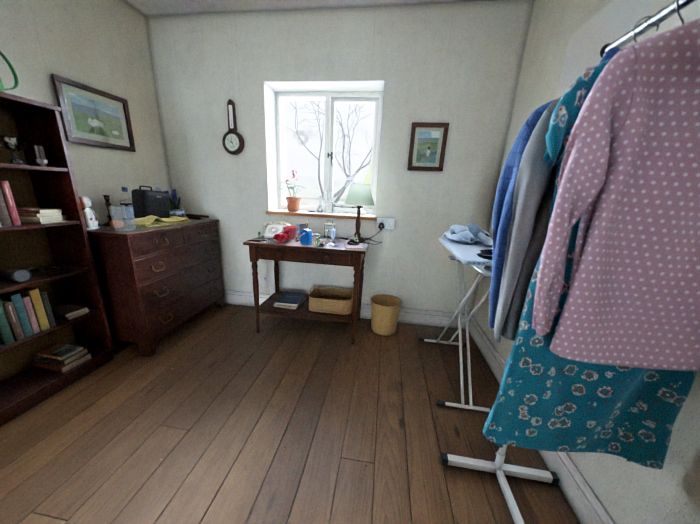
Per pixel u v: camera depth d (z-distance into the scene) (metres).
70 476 1.070
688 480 0.689
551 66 1.461
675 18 0.820
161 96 2.245
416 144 2.047
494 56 1.837
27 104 1.266
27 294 1.352
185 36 2.091
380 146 2.098
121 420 1.328
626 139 0.470
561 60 1.376
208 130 2.264
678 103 0.468
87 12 1.702
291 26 1.967
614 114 0.471
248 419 1.366
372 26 1.893
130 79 2.011
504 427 0.754
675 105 0.470
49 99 1.551
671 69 0.444
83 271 1.547
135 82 2.051
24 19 1.422
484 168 2.032
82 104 1.706
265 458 1.174
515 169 0.735
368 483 1.092
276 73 2.067
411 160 2.071
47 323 1.427
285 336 2.145
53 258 1.610
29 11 1.439
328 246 1.915
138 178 2.141
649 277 0.541
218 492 1.036
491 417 0.756
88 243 1.555
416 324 2.441
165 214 2.035
